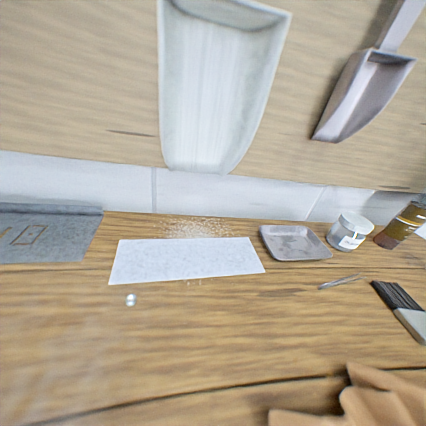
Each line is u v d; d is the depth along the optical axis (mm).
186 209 429
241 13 187
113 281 271
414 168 412
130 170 356
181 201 414
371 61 271
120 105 269
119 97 263
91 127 281
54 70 240
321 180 398
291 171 375
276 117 308
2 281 251
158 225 390
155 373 200
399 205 516
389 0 245
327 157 366
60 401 176
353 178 406
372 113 283
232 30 228
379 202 499
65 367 194
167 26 193
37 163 327
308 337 257
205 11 199
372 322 293
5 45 224
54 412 171
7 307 228
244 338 242
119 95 262
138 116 280
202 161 316
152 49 238
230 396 196
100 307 243
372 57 251
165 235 370
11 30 218
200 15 212
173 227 393
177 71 238
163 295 270
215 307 269
